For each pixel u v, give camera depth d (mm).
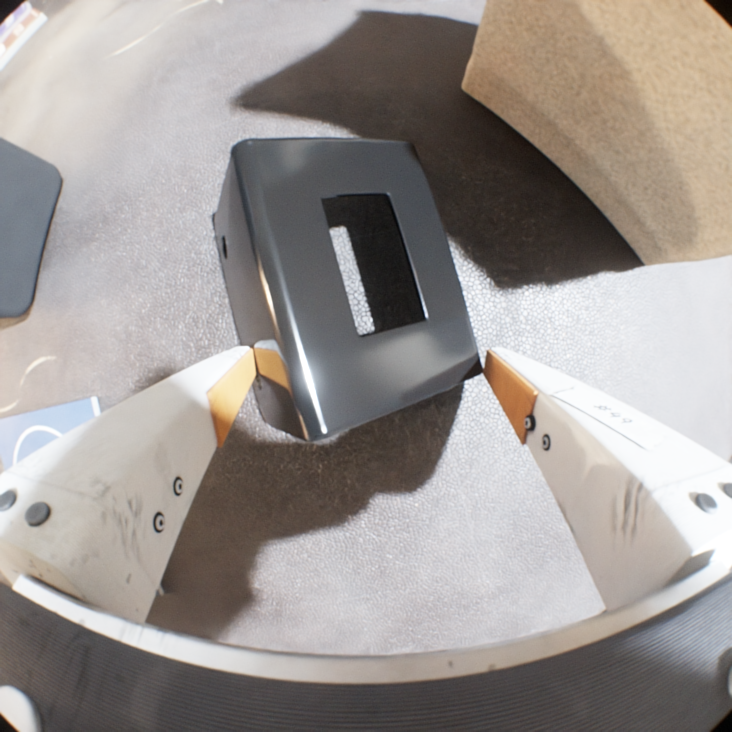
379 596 129
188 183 115
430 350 94
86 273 117
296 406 80
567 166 110
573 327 121
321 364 80
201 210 116
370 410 85
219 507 125
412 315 120
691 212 74
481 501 126
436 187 117
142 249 117
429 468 124
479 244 118
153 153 114
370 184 89
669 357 122
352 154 87
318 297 81
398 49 111
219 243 112
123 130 112
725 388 124
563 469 60
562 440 61
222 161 115
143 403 63
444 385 96
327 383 80
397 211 93
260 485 124
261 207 75
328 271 82
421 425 123
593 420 57
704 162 54
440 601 129
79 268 117
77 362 120
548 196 117
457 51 111
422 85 113
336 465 124
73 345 120
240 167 75
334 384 81
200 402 69
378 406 86
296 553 127
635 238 110
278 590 128
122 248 117
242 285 95
